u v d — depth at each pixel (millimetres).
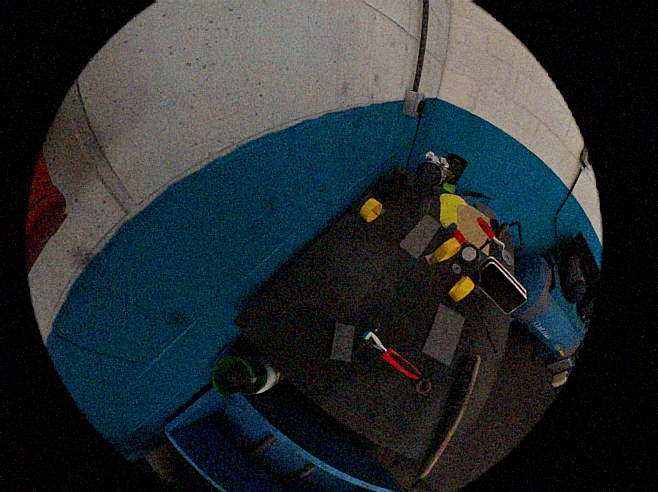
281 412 527
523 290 243
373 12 142
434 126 915
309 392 247
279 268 430
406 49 273
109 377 122
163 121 102
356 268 394
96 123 50
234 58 108
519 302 247
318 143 286
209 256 238
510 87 347
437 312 317
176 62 74
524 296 234
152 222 144
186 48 69
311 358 285
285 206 318
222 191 201
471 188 983
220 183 192
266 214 290
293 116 212
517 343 773
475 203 774
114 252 116
